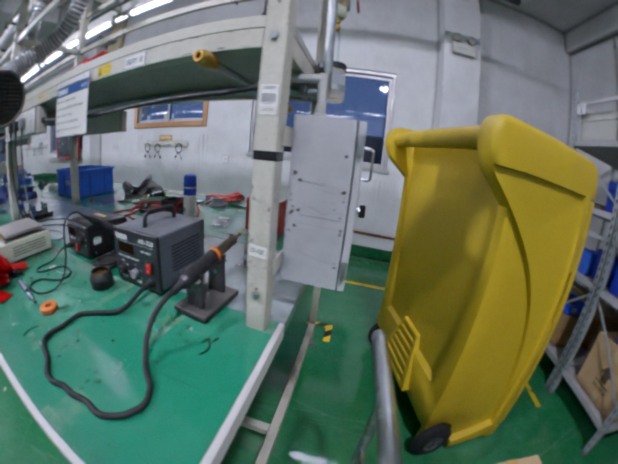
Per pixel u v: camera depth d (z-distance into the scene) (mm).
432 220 1035
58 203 1127
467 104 2187
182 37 366
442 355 853
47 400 211
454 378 753
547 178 519
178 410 277
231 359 385
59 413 204
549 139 488
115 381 288
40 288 424
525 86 2074
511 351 744
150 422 248
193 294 472
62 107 487
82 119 470
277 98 353
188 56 376
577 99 1009
